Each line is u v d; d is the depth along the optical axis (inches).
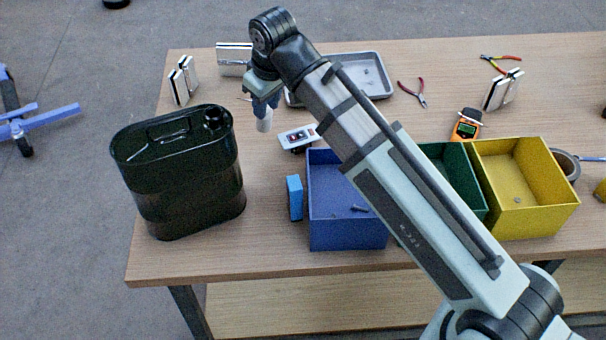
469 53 56.30
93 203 82.28
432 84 52.56
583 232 40.10
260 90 33.30
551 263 45.13
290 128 47.97
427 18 120.32
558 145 46.64
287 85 32.66
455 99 50.96
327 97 29.09
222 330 59.31
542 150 40.40
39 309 69.78
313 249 38.42
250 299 62.00
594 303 61.90
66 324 68.34
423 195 28.00
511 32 116.49
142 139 33.51
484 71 54.10
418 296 62.39
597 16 121.35
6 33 115.18
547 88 52.23
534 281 28.40
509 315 27.02
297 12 121.81
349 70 54.02
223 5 123.81
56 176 86.16
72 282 72.60
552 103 50.63
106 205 82.01
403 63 54.98
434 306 61.50
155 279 37.22
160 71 105.93
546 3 125.27
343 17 120.41
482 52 56.44
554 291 28.26
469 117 47.65
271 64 31.81
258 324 59.83
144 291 71.70
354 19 119.85
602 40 58.17
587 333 67.88
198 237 39.58
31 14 120.65
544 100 50.94
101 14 120.78
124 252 76.03
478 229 28.52
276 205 41.74
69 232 78.42
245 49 50.43
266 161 45.08
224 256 38.42
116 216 80.53
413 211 27.51
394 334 59.80
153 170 32.42
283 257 38.39
